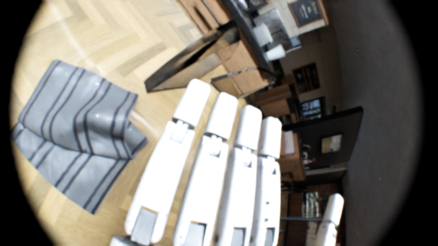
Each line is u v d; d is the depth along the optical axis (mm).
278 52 691
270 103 2889
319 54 3070
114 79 167
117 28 175
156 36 254
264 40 584
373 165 1795
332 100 3901
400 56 603
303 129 1807
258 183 66
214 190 50
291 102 2665
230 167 66
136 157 173
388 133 1226
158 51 253
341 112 1425
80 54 120
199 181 50
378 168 1546
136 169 167
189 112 66
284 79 3836
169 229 170
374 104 1651
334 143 1766
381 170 1409
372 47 1195
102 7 144
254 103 3087
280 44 685
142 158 181
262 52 572
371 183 1787
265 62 591
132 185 154
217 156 65
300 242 2831
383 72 1117
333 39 2568
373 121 1784
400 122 864
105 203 113
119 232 108
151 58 235
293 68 3734
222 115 72
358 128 1381
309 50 3127
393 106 1019
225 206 51
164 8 291
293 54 3418
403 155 756
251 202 53
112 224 107
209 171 55
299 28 934
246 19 541
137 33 213
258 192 62
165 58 267
